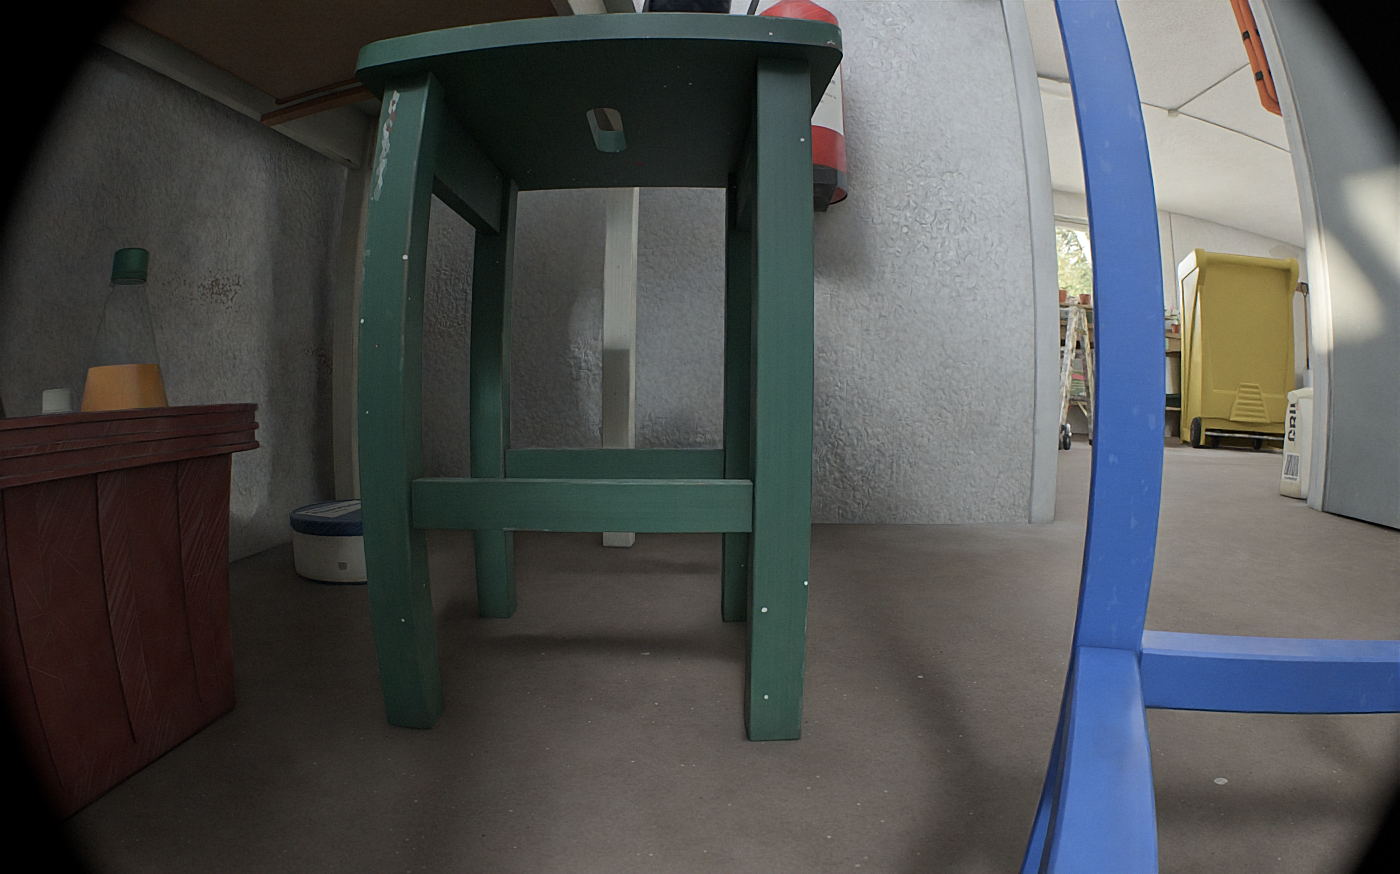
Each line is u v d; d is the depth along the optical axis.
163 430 0.285
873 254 1.140
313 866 0.237
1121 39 0.184
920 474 1.175
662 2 0.403
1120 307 0.202
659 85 0.416
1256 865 0.206
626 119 0.478
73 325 0.450
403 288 0.371
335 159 0.880
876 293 1.147
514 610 0.664
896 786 0.351
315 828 0.268
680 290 1.162
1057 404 1.140
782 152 0.378
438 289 1.180
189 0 0.361
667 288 1.163
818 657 0.563
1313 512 1.165
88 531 0.237
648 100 0.442
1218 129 3.044
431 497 0.393
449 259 1.173
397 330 0.374
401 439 0.381
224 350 0.738
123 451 0.252
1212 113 2.864
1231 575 0.729
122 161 0.475
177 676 0.310
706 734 0.424
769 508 0.398
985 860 0.271
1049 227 1.106
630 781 0.361
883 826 0.312
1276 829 0.226
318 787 0.307
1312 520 1.069
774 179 0.379
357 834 0.272
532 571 0.831
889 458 1.175
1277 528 1.014
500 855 0.278
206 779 0.280
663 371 1.177
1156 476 0.200
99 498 0.245
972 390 1.156
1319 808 0.226
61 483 0.216
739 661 0.555
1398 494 0.872
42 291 0.394
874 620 0.658
